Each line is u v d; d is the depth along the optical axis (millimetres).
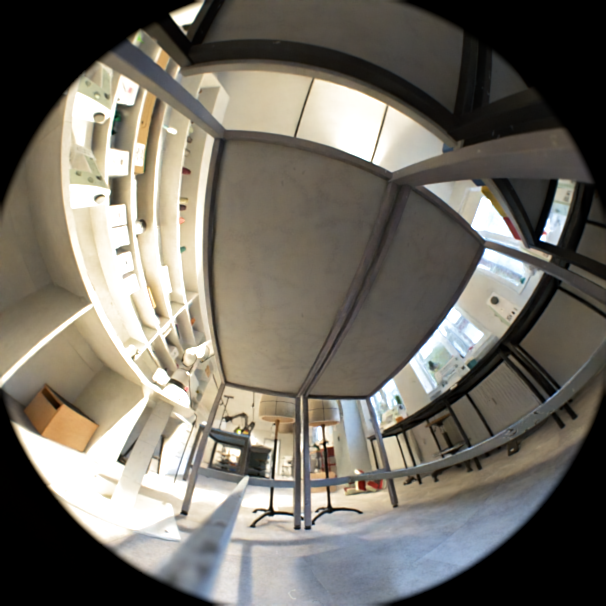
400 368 976
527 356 505
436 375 1231
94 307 384
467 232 489
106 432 391
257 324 761
